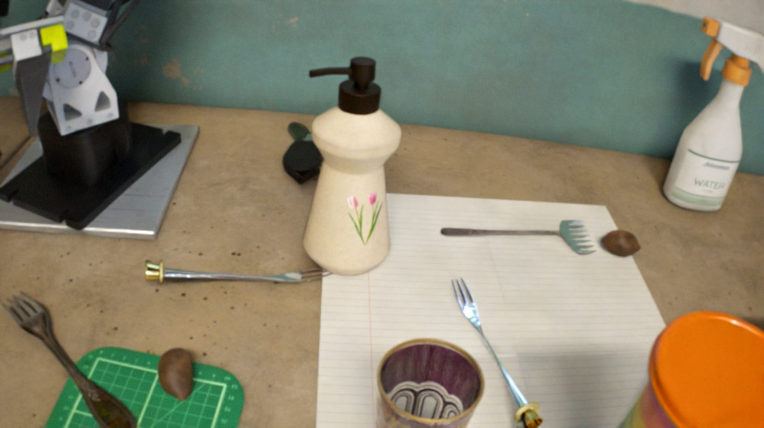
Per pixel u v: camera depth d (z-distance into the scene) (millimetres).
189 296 466
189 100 736
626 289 514
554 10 640
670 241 582
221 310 458
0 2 400
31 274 462
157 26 678
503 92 706
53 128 518
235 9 664
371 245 483
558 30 654
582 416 397
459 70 694
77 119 509
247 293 476
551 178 661
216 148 652
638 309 493
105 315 437
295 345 437
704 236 595
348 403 397
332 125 437
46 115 538
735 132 578
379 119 441
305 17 667
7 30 400
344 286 492
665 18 629
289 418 383
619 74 678
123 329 428
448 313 476
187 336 432
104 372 389
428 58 688
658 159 729
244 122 705
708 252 571
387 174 636
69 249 494
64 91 486
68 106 538
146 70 713
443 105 722
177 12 667
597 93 695
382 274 508
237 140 669
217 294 471
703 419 194
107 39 483
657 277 532
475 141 713
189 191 582
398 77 705
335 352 434
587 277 524
